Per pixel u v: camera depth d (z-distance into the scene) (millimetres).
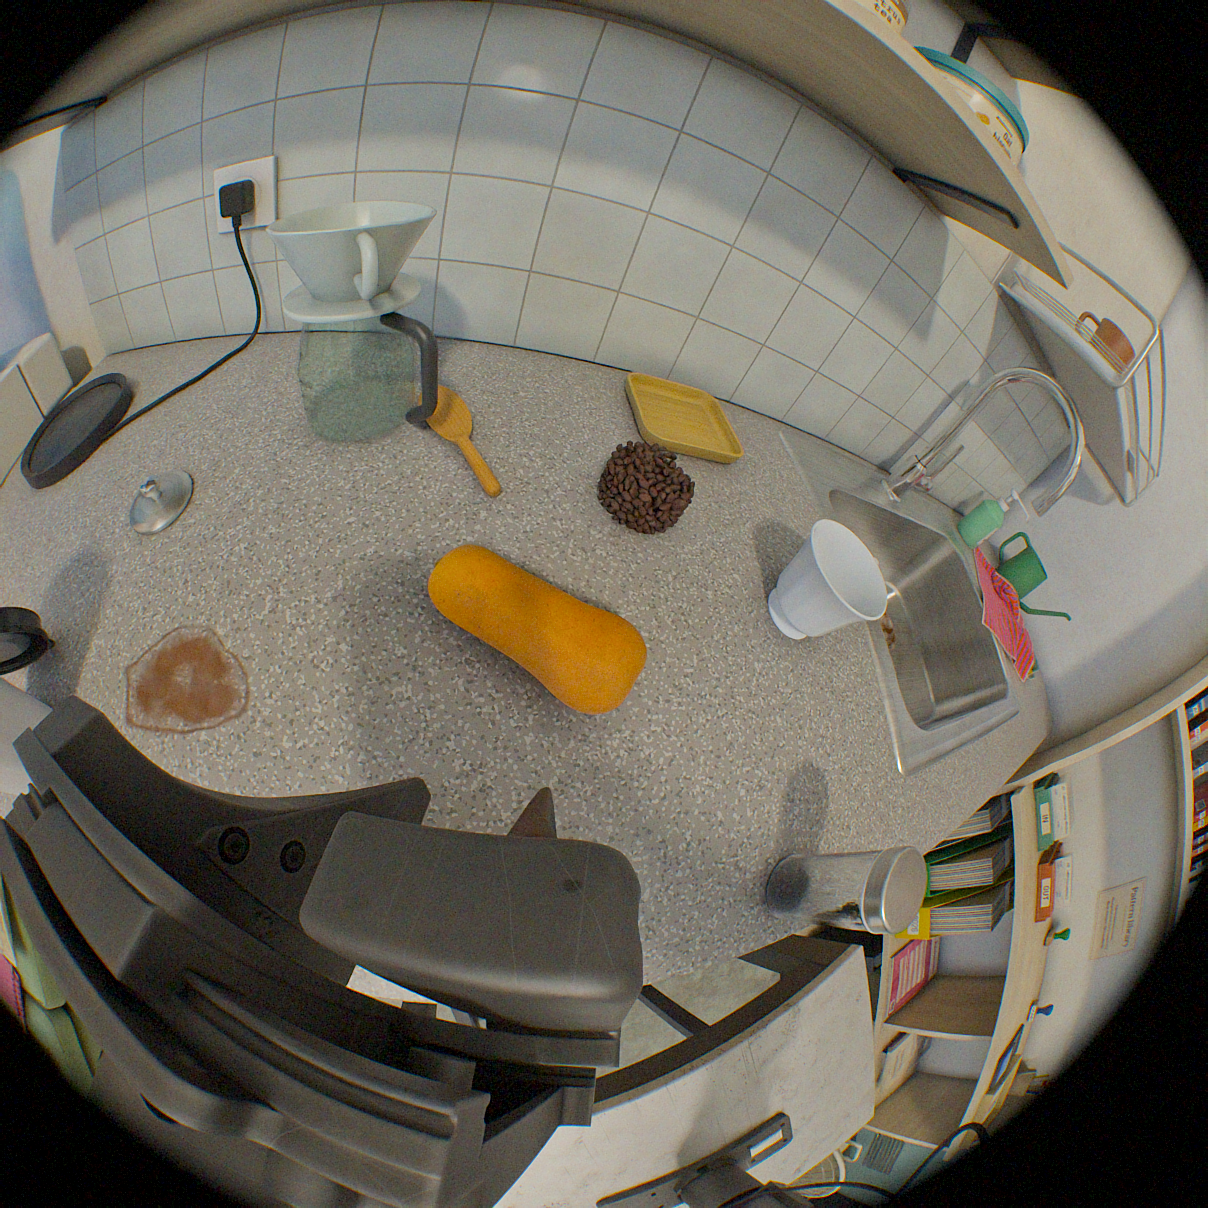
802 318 374
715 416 445
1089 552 369
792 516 396
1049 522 493
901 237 241
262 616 210
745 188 250
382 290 220
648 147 227
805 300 352
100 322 237
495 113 195
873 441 530
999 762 300
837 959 207
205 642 188
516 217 296
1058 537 466
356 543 254
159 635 178
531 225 305
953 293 273
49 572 152
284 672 198
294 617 216
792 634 304
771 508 392
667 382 439
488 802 194
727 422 425
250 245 258
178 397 279
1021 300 200
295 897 58
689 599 299
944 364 372
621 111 195
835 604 239
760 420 499
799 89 132
